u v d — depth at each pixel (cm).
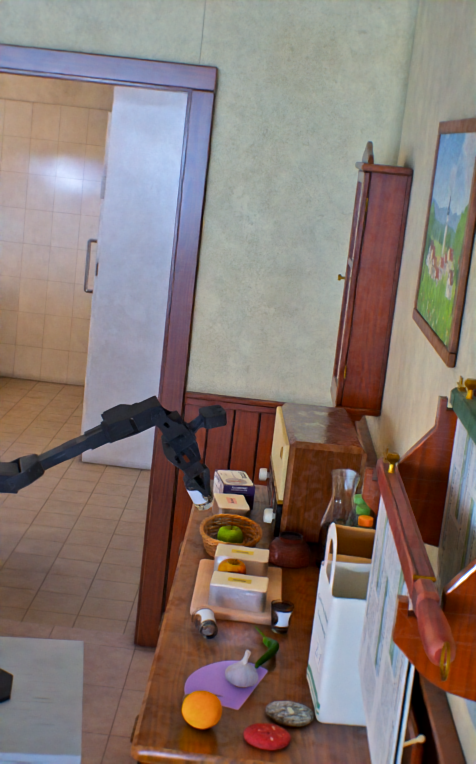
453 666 128.0
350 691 215.3
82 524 579.7
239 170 417.3
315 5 405.6
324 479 302.4
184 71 409.6
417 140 358.4
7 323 874.8
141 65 409.9
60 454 223.0
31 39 412.1
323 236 420.4
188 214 418.9
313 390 431.1
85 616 472.8
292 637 252.1
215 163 417.3
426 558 136.1
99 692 411.2
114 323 668.6
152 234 658.1
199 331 428.9
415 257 330.0
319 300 424.7
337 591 231.1
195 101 411.4
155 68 409.9
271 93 411.8
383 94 410.1
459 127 262.0
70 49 412.2
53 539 554.8
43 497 614.2
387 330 369.0
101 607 483.2
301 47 408.4
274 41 408.5
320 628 223.3
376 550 173.2
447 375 250.7
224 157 416.7
